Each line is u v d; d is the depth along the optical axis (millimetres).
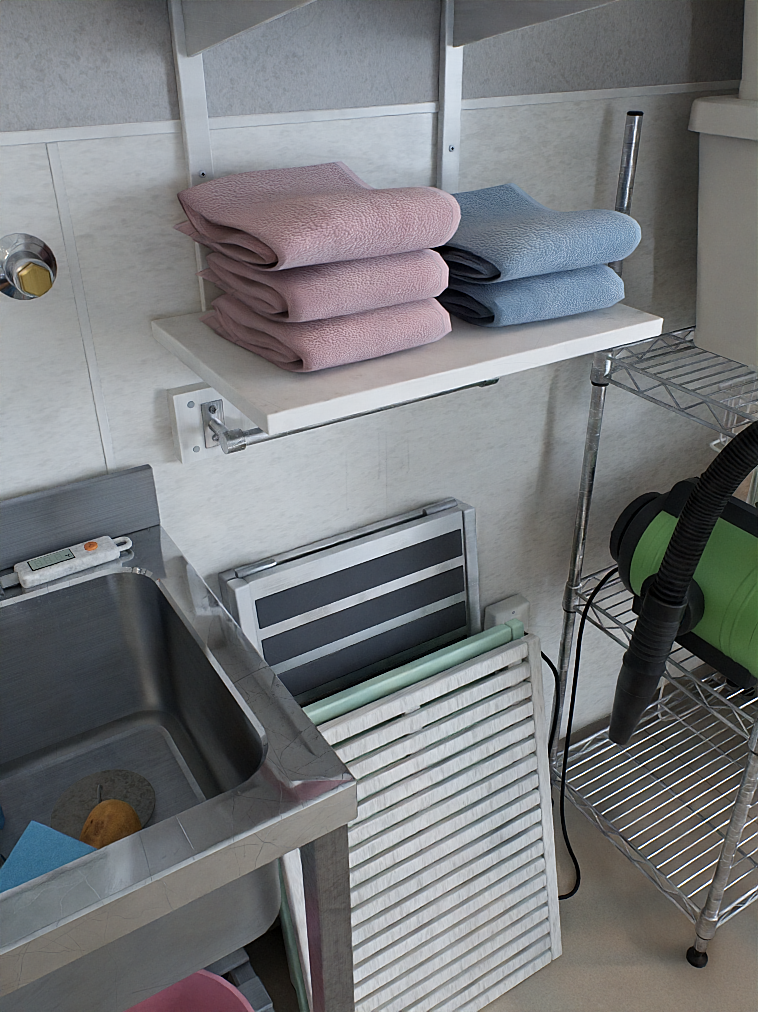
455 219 701
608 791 1637
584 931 1393
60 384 848
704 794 1630
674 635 1070
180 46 764
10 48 708
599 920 1409
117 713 951
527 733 1198
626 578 1247
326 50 846
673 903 1350
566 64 1000
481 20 855
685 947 1369
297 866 1042
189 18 744
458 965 1233
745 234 1047
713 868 1492
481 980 1268
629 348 1271
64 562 857
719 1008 1286
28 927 535
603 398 1193
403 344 751
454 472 1189
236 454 990
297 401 682
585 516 1287
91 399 871
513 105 983
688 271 1267
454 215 698
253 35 804
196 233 767
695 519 987
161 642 906
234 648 764
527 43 961
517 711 1178
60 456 880
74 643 884
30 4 702
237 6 663
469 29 873
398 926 1154
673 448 1436
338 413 694
